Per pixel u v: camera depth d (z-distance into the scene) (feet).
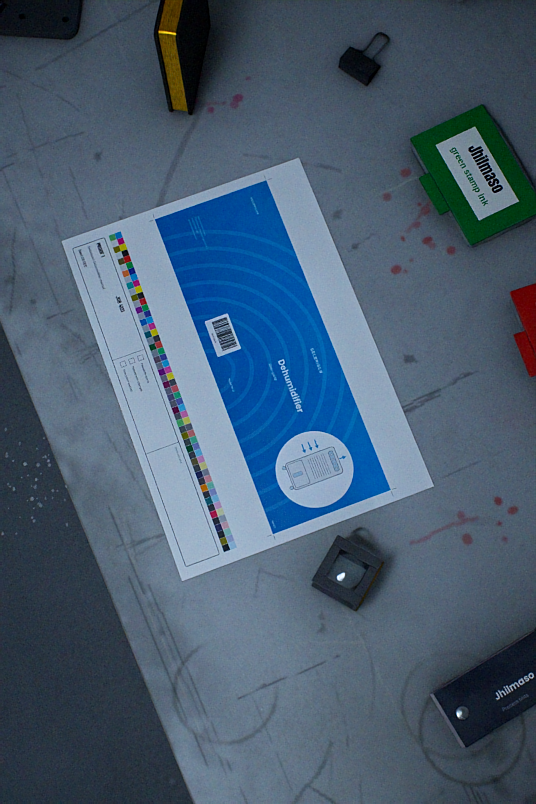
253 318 3.655
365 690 3.401
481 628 3.439
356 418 3.581
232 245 3.710
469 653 3.423
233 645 3.432
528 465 3.547
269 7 3.900
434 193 3.685
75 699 6.213
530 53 3.856
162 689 3.405
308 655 3.425
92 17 3.896
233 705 3.394
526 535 3.499
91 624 6.301
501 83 3.833
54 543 6.400
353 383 3.606
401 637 3.435
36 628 6.298
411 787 3.340
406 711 3.387
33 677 6.240
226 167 3.772
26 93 3.835
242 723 3.382
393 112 3.812
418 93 3.826
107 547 3.499
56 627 6.298
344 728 3.378
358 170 3.767
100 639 6.283
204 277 3.686
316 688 3.403
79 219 3.735
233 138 3.795
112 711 6.198
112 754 6.149
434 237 3.714
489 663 3.326
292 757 3.360
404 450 3.558
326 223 3.727
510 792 3.335
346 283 3.679
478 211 3.670
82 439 3.574
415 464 3.548
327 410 3.587
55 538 6.406
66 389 3.609
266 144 3.789
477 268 3.690
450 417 3.582
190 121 3.809
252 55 3.861
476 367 3.617
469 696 3.306
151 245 3.711
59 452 3.565
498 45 3.863
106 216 3.737
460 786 3.340
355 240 3.713
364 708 3.390
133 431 3.576
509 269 3.688
